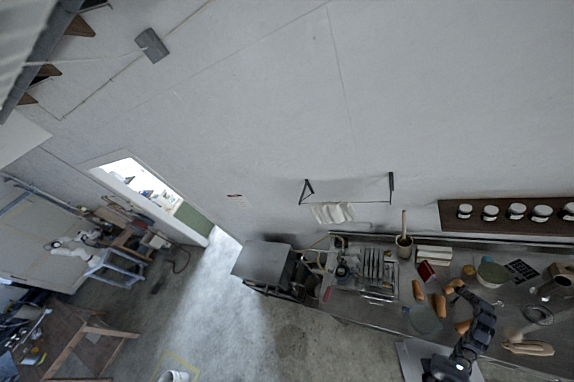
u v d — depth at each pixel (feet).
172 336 9.584
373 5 1.967
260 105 3.246
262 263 6.686
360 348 6.428
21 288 15.975
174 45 2.860
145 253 13.984
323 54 2.421
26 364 8.345
